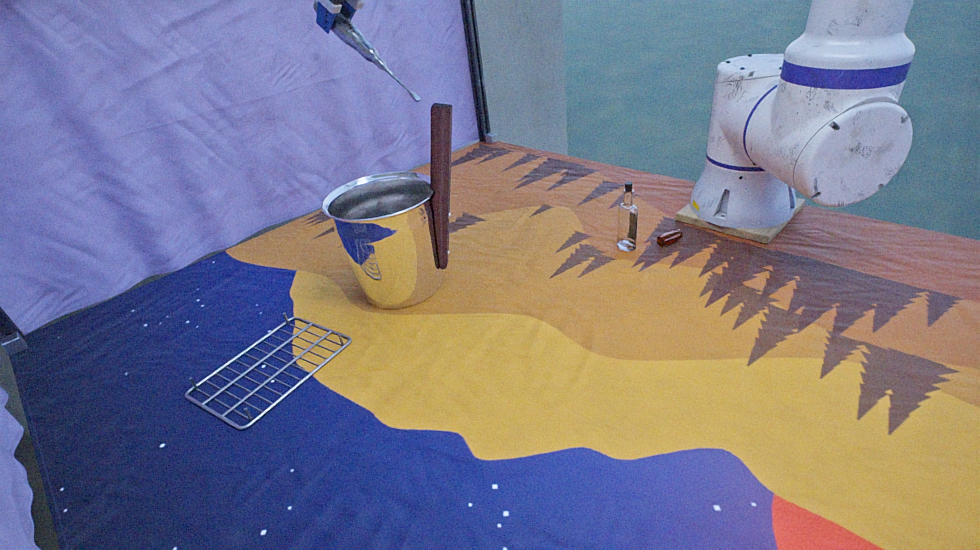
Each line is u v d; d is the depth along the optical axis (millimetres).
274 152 1237
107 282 1071
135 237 1095
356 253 863
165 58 1026
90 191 1018
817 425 623
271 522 597
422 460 645
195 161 1116
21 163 919
